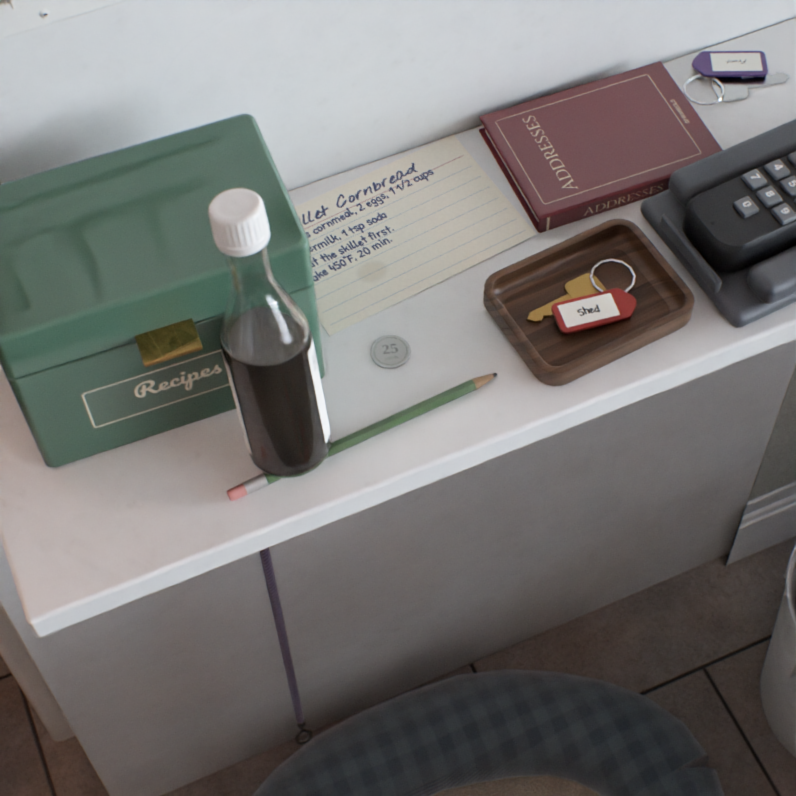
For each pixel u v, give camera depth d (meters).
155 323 0.774
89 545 0.819
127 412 0.827
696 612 1.792
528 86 0.983
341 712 1.709
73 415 0.812
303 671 1.573
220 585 1.346
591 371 0.871
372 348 0.888
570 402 0.866
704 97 1.001
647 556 1.729
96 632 1.317
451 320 0.901
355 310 0.905
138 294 0.754
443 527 1.444
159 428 0.851
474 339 0.893
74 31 0.791
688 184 0.916
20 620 1.246
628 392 0.876
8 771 1.696
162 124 0.871
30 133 0.834
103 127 0.853
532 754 1.577
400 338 0.892
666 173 0.945
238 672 1.507
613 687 1.614
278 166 0.941
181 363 0.810
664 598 1.803
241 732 1.631
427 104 0.955
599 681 1.623
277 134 0.918
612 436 1.444
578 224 0.941
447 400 0.862
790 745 1.678
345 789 1.537
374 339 0.894
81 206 0.787
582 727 1.571
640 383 0.874
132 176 0.798
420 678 1.729
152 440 0.856
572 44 0.968
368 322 0.901
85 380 0.791
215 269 0.762
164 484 0.840
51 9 0.767
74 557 0.815
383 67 0.911
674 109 0.976
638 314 0.895
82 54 0.806
